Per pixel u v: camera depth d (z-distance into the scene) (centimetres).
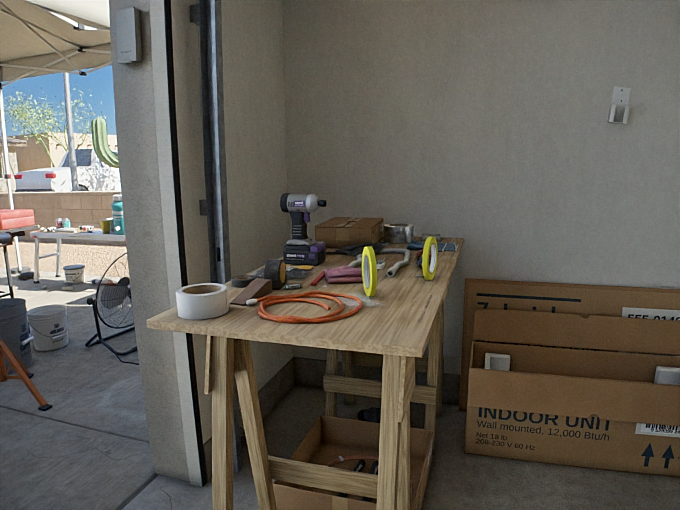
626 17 167.2
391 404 97.4
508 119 186.5
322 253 147.1
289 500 142.7
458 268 203.7
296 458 161.2
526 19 177.3
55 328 279.4
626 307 184.6
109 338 298.8
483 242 198.6
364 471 168.0
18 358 248.5
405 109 197.0
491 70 184.7
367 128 203.0
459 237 201.0
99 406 214.0
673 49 164.8
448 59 188.4
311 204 141.7
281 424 200.7
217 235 152.5
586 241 186.9
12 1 358.6
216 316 97.0
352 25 196.2
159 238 145.8
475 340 203.6
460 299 206.0
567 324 186.8
